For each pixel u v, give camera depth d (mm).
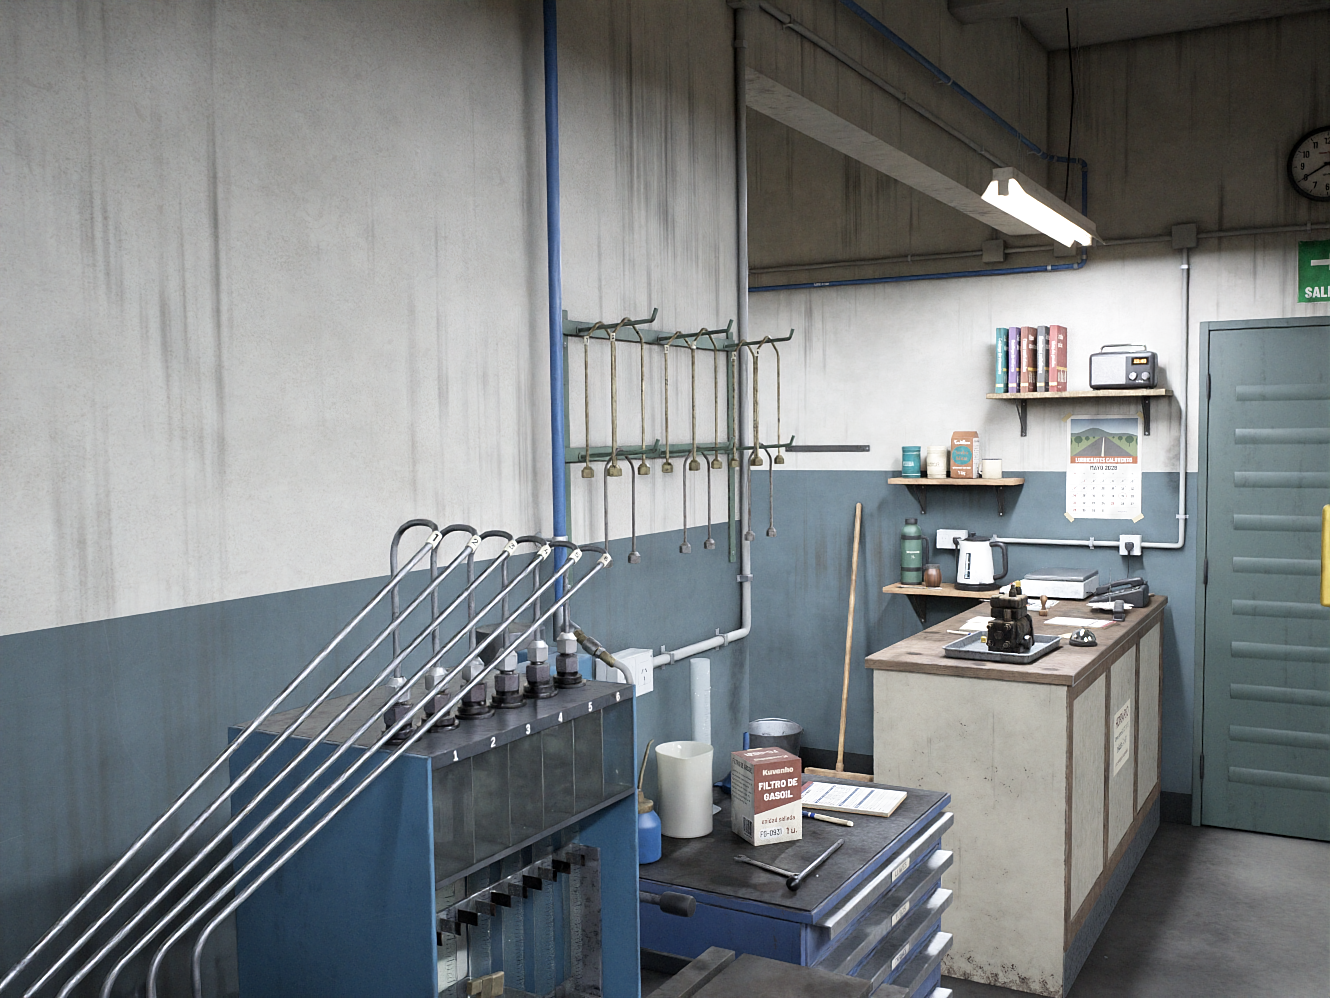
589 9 2196
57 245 1323
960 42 4102
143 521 1425
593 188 2220
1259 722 4926
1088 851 3826
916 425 5549
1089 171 5108
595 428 2244
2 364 1273
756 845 2242
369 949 1029
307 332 1638
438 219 1859
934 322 5477
